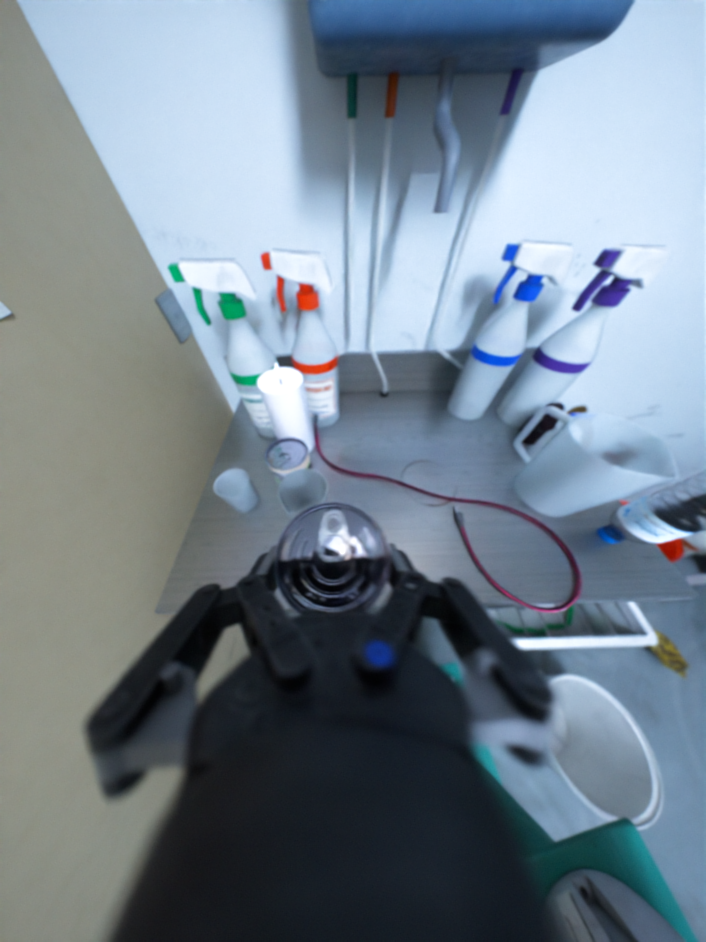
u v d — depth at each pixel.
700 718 0.845
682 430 0.738
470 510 0.378
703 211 0.341
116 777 0.060
